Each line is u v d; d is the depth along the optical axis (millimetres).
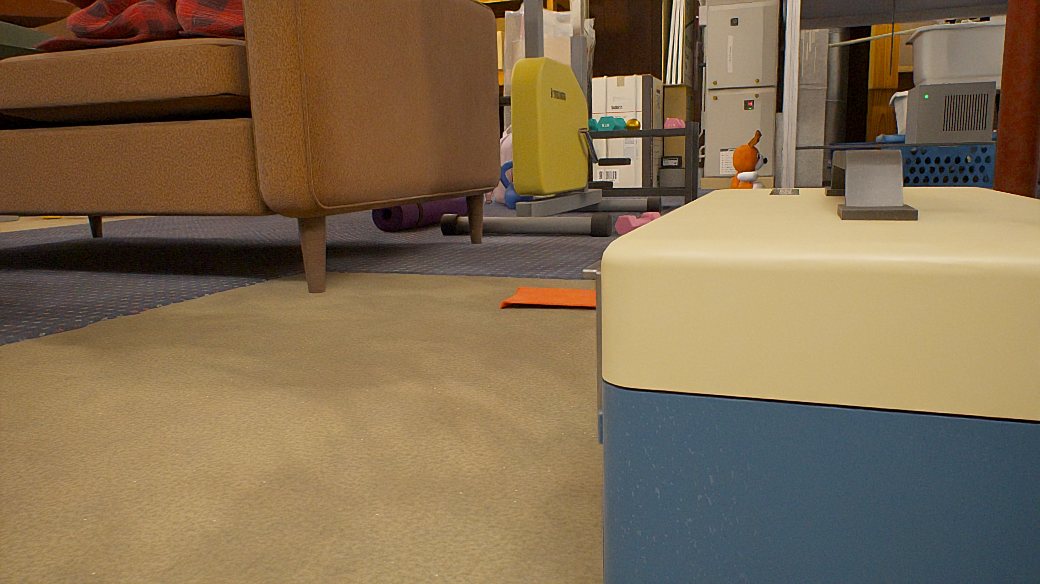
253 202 1233
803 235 274
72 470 553
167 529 460
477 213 1896
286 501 493
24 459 576
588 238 1975
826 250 252
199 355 878
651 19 5804
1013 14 1712
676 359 272
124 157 1304
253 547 435
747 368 264
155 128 1273
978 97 3028
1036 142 1731
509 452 566
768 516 271
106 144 1313
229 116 1367
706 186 4479
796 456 264
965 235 261
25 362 866
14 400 725
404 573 404
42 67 1294
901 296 244
